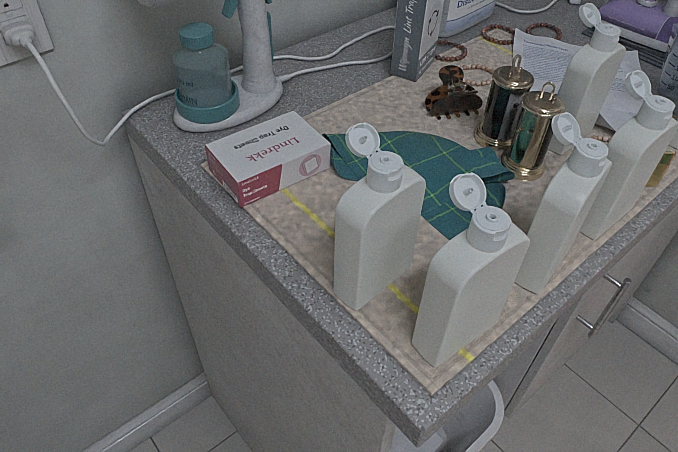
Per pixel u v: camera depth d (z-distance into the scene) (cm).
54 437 113.0
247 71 77.2
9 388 96.6
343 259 50.6
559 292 57.4
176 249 91.5
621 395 146.6
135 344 113.0
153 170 78.5
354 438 63.0
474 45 92.6
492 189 67.4
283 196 65.9
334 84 83.9
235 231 62.4
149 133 74.5
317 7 92.9
